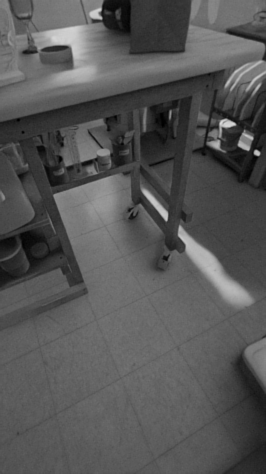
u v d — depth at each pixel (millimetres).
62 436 986
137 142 1322
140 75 587
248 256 1496
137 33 655
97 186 2030
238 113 1764
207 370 1109
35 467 930
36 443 976
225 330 1219
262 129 1628
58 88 541
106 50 723
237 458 915
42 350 1206
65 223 1770
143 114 1971
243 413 1001
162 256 1419
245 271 1430
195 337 1205
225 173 2047
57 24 2322
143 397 1056
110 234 1677
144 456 933
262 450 835
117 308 1326
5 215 730
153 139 2390
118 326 1262
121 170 1306
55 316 1317
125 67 607
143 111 1953
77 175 1282
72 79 571
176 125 2287
